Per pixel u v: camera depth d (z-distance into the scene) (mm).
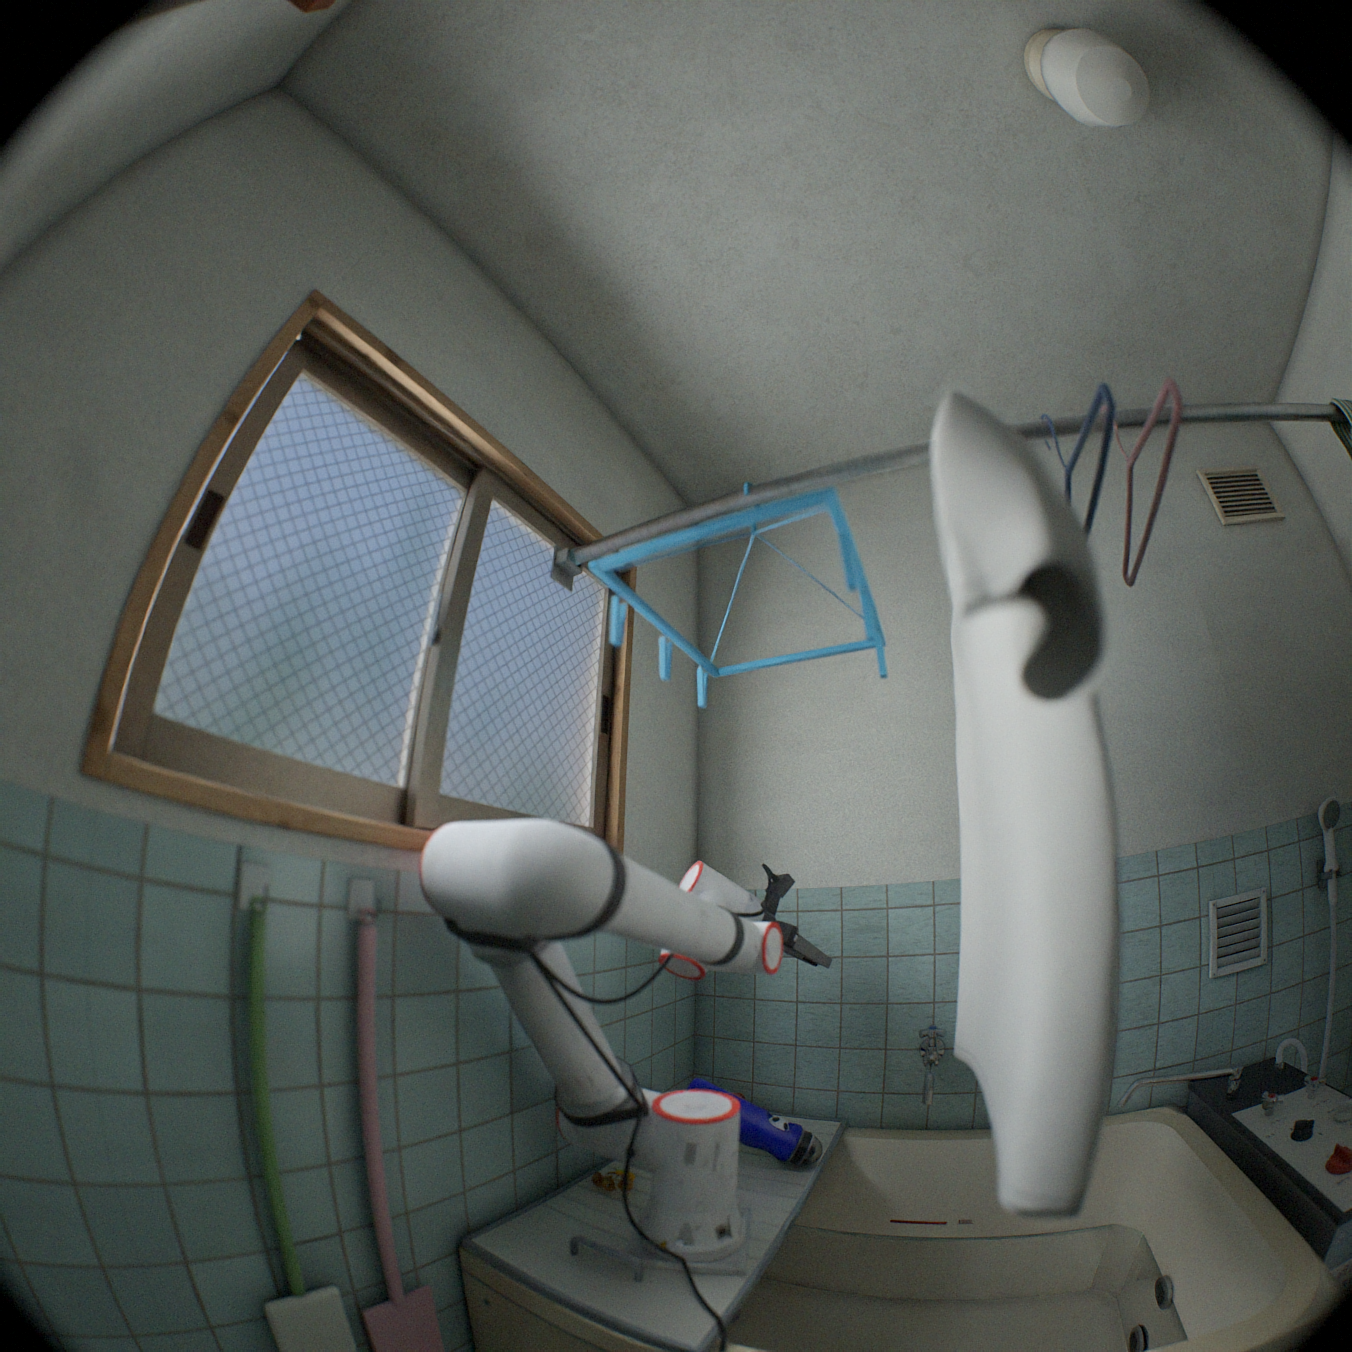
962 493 285
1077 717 273
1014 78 284
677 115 479
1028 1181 206
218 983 327
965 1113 771
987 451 289
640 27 321
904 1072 864
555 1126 672
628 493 1168
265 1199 275
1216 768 692
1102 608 203
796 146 519
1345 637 512
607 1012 846
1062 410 953
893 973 945
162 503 317
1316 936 449
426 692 664
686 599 1378
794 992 1032
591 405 1063
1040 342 794
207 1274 170
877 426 1136
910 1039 882
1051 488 241
